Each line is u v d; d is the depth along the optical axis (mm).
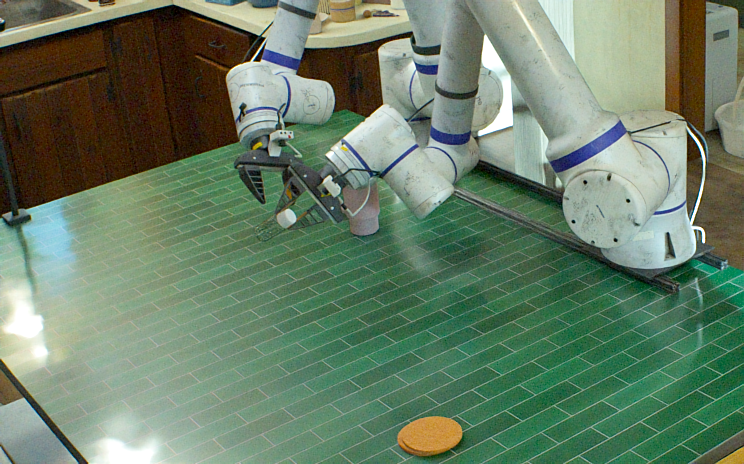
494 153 5183
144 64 4319
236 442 1995
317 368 2204
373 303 2423
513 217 2735
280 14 2641
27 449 2880
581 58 5273
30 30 3969
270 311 2410
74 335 2350
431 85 2800
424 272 2538
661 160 2318
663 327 2288
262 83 2491
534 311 2366
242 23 3870
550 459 1922
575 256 2577
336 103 3740
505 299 2416
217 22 4111
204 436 2014
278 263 2607
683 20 4710
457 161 2526
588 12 5135
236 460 1948
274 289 2497
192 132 4564
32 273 2618
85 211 2925
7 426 2976
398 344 2271
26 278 2596
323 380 2165
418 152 2445
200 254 2667
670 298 2391
